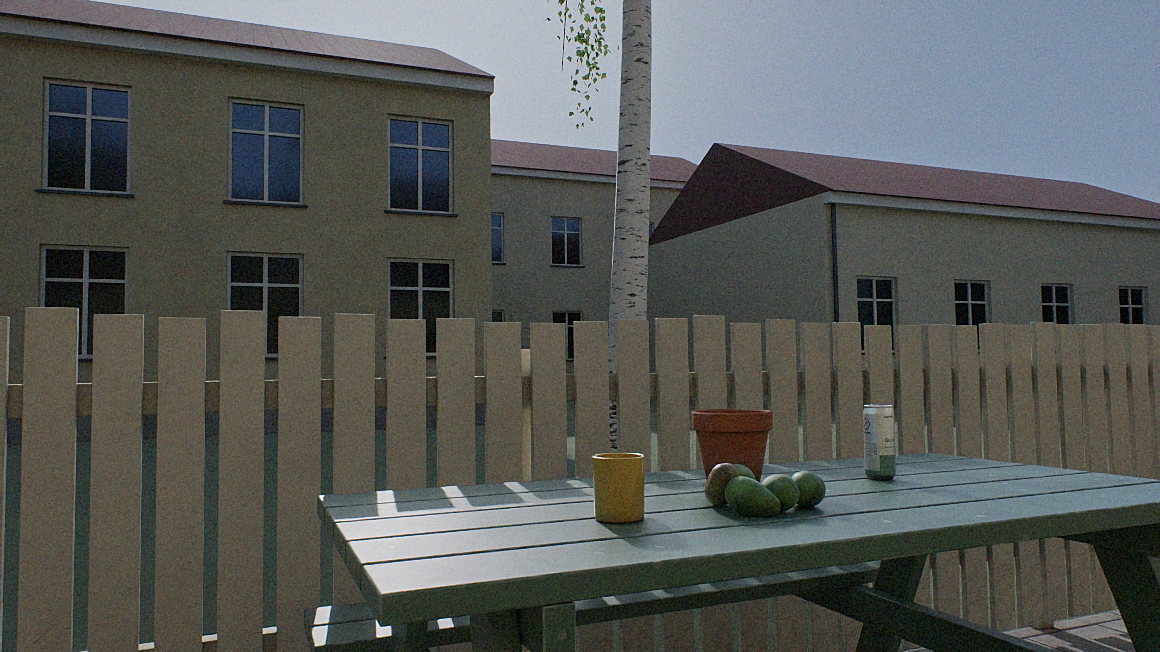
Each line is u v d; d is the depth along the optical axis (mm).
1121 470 2981
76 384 1731
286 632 1857
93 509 1725
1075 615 2847
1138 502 1314
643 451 2233
